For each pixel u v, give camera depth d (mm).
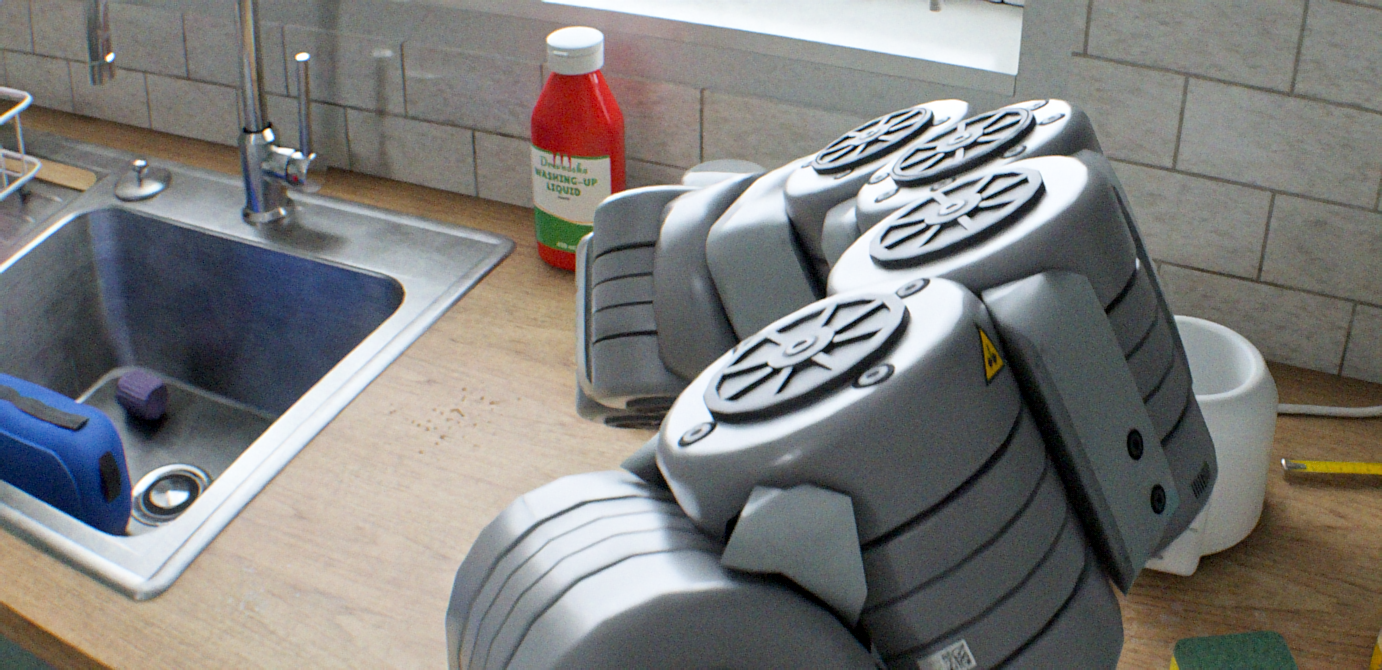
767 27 1141
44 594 749
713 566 318
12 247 1090
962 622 345
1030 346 366
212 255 1167
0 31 1323
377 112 1241
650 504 362
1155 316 425
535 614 315
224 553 822
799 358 355
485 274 1144
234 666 742
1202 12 1039
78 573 774
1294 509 996
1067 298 381
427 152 1249
